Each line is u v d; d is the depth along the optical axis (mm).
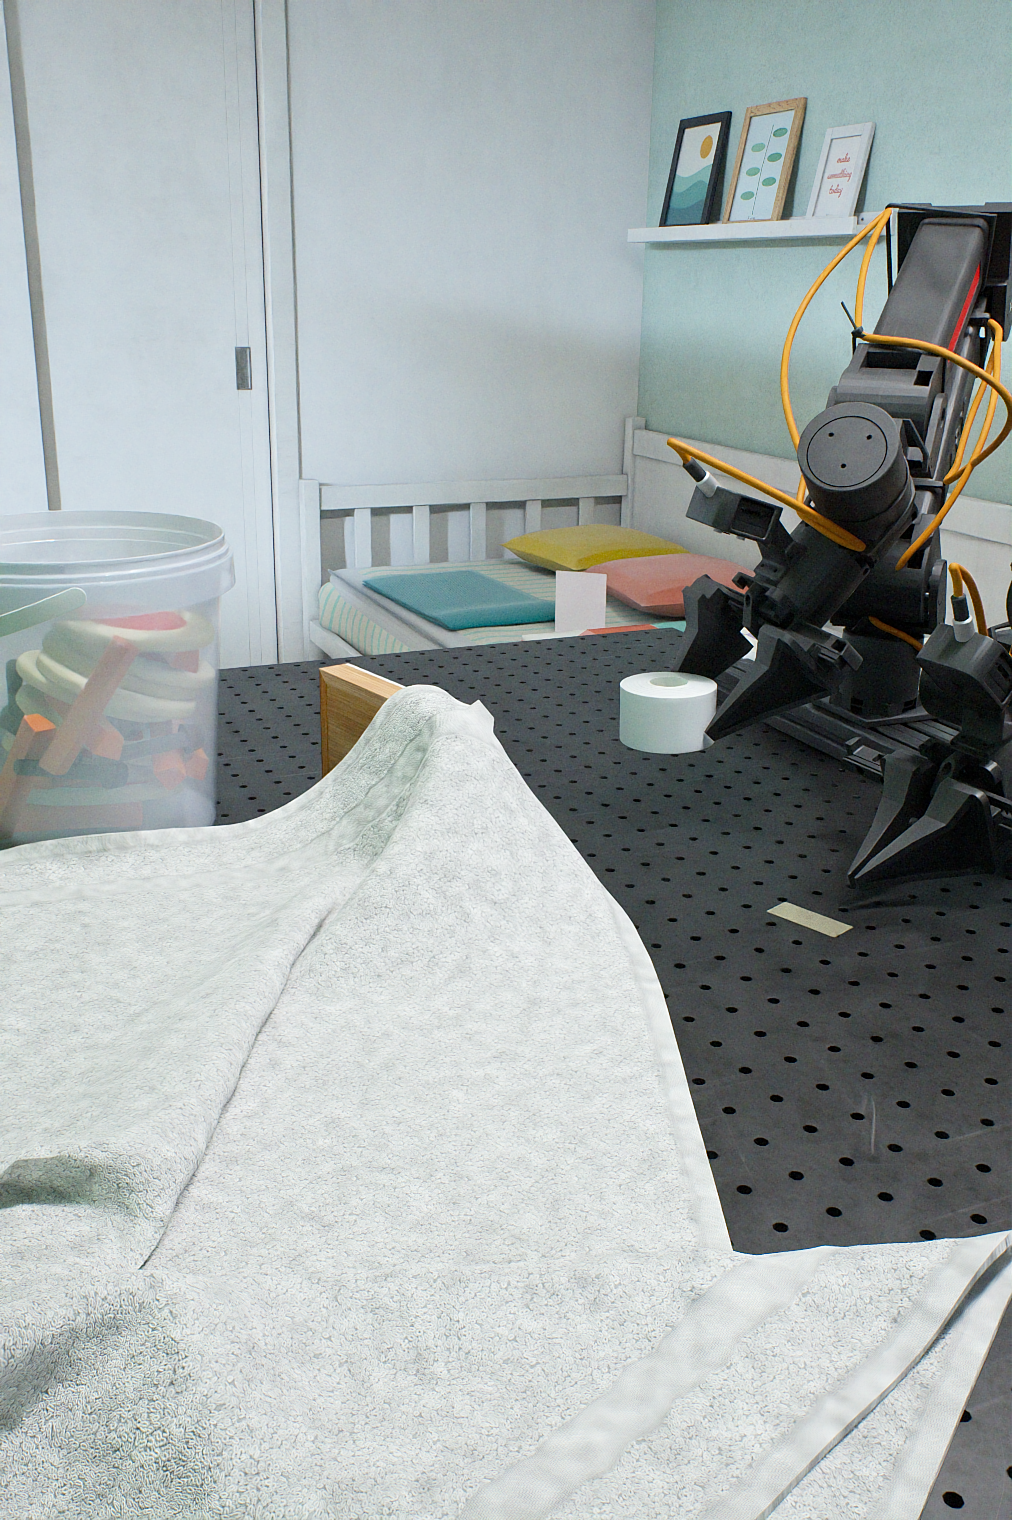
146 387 3550
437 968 713
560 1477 405
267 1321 449
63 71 3260
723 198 3511
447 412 3821
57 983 703
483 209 3687
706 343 3660
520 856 777
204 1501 392
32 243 3346
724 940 770
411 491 3782
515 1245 517
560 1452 415
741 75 3380
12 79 3225
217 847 859
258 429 3693
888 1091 628
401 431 3787
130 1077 594
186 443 3632
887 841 820
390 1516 386
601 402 3991
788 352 1004
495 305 3781
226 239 3515
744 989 716
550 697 1214
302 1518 386
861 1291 481
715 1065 646
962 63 2702
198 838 861
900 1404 446
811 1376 447
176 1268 502
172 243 3469
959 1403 447
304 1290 466
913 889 839
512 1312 464
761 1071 642
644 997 698
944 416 930
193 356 3571
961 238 1028
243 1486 393
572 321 3881
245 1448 402
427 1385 440
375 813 825
